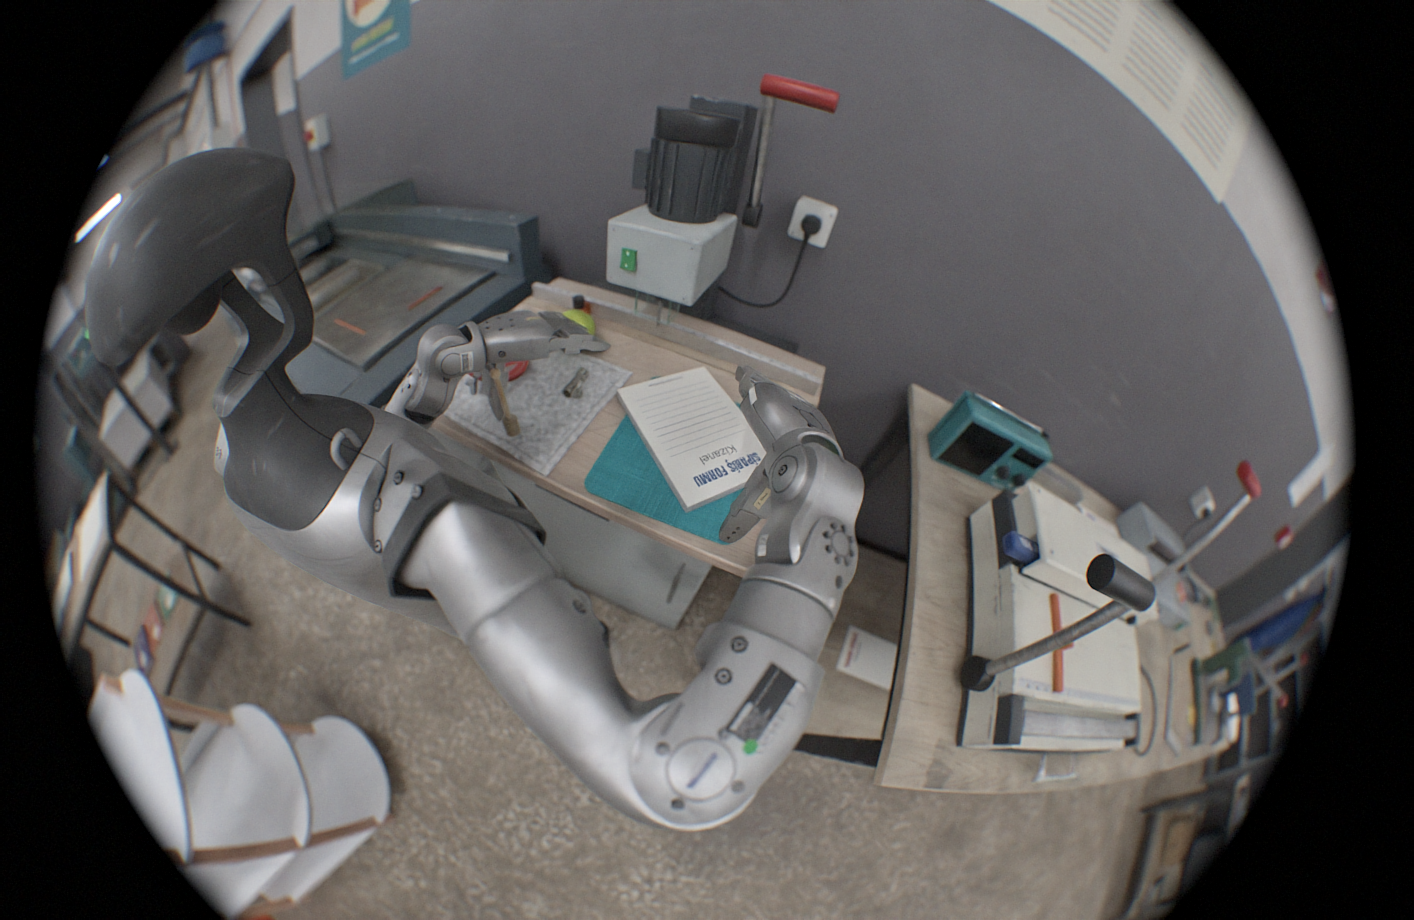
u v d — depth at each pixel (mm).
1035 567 336
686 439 482
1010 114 294
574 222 768
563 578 188
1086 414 574
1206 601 456
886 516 1117
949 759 294
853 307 695
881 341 722
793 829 787
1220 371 266
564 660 141
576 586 1207
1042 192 357
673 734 132
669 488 452
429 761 739
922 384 749
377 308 614
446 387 345
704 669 155
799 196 572
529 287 773
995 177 388
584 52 442
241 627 707
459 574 148
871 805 836
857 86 381
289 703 648
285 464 133
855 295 674
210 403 1231
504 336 362
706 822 113
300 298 118
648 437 474
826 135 468
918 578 447
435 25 368
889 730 330
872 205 531
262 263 82
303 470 140
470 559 151
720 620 1214
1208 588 509
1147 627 410
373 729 736
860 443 950
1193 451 410
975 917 423
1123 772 215
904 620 427
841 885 642
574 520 719
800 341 806
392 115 587
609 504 429
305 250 738
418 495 150
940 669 368
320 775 498
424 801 648
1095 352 480
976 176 405
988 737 262
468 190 764
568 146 619
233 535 897
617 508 427
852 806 837
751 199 496
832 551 194
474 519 159
